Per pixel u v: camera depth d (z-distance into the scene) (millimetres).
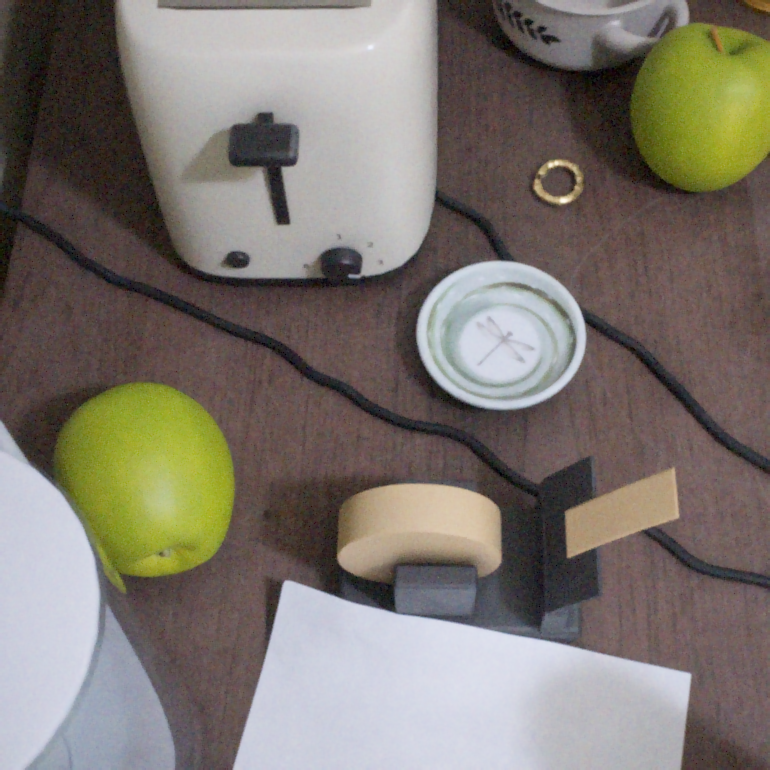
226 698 621
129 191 770
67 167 780
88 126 795
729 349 708
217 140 611
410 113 616
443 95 801
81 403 701
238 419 694
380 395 699
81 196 769
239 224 671
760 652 625
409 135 629
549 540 595
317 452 683
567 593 573
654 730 608
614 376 701
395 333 718
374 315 724
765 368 702
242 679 625
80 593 388
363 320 722
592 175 768
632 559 650
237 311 727
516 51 817
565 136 783
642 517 546
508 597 621
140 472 583
